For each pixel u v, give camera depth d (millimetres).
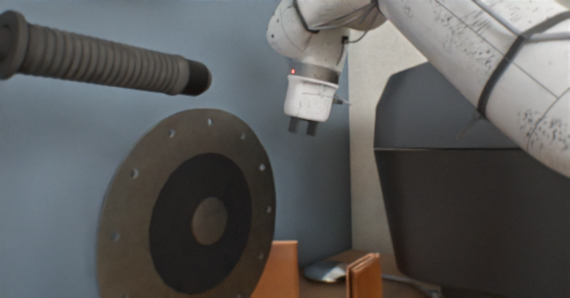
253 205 551
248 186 545
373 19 510
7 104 466
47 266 485
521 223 448
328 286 754
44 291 482
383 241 1015
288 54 587
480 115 266
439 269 495
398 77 564
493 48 252
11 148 465
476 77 263
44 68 255
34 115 486
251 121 791
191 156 475
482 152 471
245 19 806
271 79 854
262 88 828
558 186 430
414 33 311
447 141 495
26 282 470
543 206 437
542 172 438
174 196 449
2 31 240
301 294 712
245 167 546
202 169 484
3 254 455
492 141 467
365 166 1069
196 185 475
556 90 223
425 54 308
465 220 480
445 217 493
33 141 483
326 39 584
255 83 812
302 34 546
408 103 532
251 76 804
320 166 974
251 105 796
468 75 268
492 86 250
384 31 1093
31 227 475
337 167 1037
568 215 425
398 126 533
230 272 505
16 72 243
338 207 1022
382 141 548
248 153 553
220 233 490
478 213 472
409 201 518
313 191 940
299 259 873
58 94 510
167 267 434
